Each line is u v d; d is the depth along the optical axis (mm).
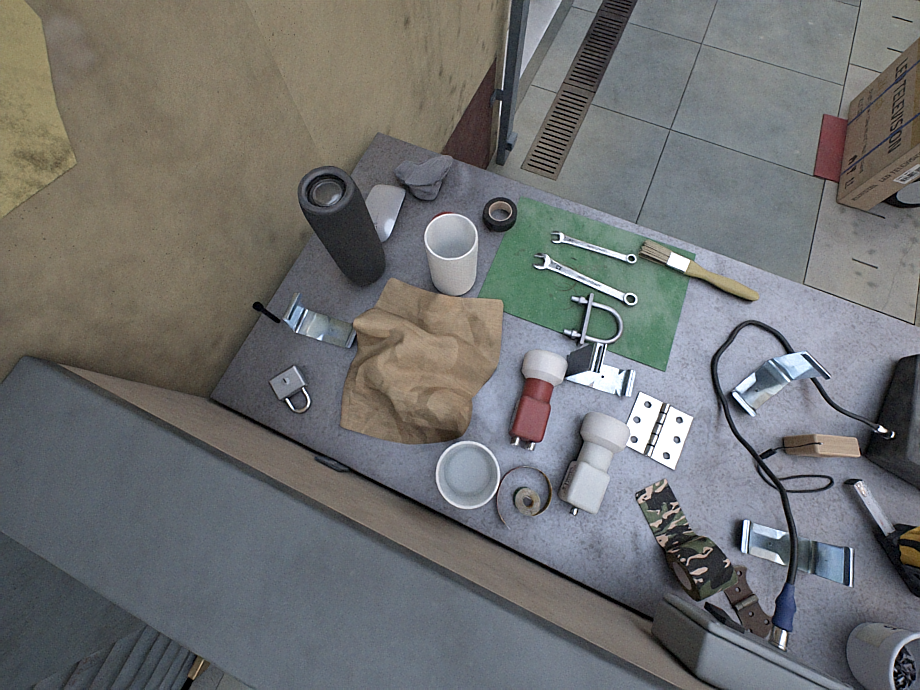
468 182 673
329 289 619
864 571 488
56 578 465
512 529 511
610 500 519
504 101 1339
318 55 529
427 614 278
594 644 291
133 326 436
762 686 318
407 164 662
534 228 642
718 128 1662
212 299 528
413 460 540
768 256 1479
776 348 576
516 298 606
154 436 319
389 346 532
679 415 546
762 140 1640
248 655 273
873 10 1857
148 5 329
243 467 321
